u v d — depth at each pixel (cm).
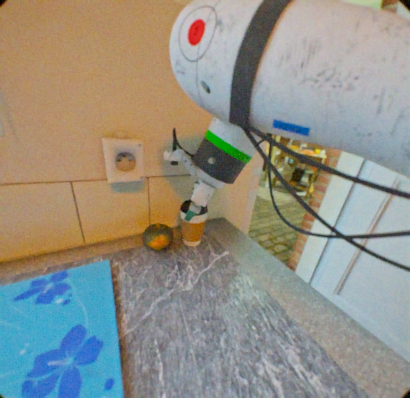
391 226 98.4
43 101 30.0
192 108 41.9
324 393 21.5
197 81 18.9
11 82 27.7
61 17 27.6
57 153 33.3
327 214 133.9
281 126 16.7
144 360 22.7
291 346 25.6
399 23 11.2
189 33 17.5
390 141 12.5
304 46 12.9
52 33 27.8
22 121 29.7
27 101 29.2
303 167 678.1
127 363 22.3
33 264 35.3
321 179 134.6
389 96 11.5
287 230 236.7
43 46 27.9
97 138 35.3
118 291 31.1
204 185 34.6
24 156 31.4
